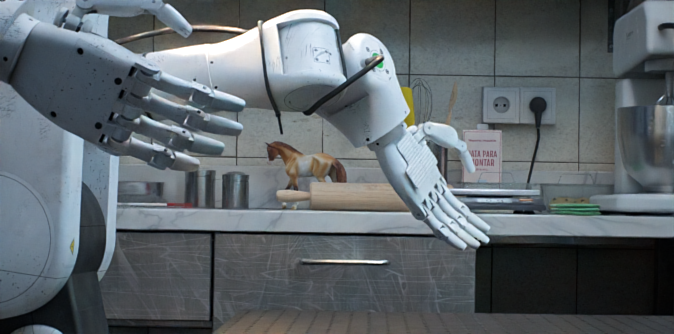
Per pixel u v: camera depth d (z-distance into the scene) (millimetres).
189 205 3363
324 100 1768
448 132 1904
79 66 1154
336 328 1976
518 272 3592
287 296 2905
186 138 1185
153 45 3607
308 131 3600
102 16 1585
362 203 3205
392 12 3606
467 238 1872
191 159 1205
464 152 1917
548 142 3598
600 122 3599
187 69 1770
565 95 3600
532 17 3605
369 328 1986
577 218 2894
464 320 2148
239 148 3600
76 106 1166
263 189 3580
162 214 2897
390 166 1841
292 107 1793
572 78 3601
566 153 3597
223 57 1773
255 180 3580
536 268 3592
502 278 3591
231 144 3600
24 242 1467
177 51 1791
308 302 2904
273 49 1764
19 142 1469
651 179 2968
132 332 3591
